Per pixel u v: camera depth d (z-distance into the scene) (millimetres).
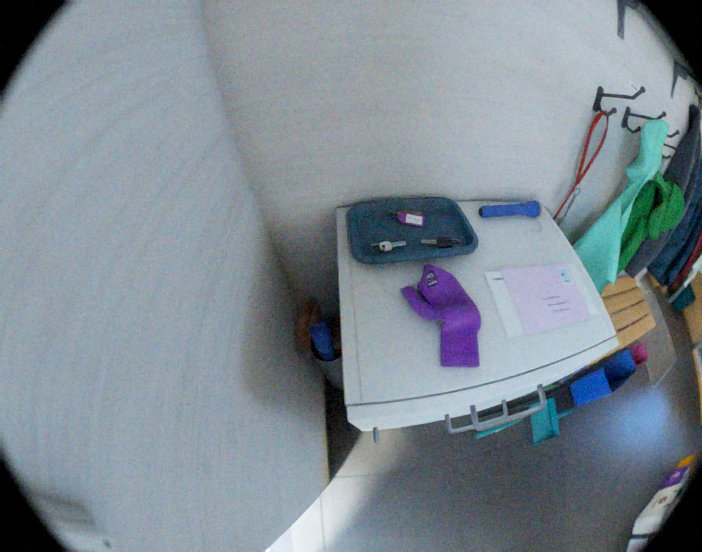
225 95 266
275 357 464
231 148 318
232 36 196
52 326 61
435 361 278
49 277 62
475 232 402
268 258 485
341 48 236
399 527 667
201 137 234
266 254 474
